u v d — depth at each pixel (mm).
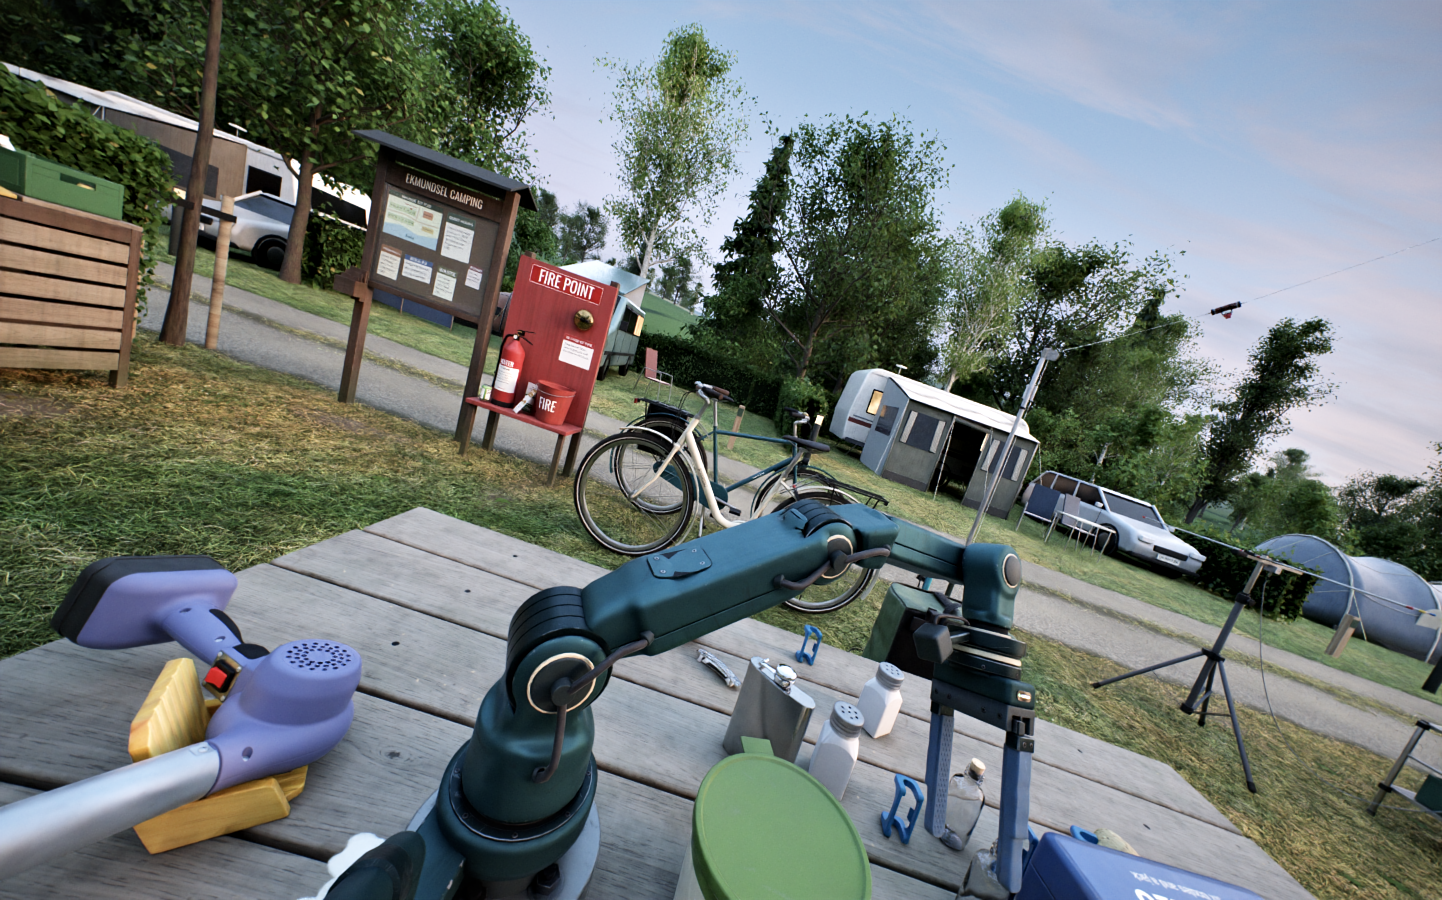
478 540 884
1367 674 7362
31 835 273
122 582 419
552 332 3544
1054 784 763
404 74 8440
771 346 18119
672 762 553
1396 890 2231
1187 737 2985
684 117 17430
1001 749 804
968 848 581
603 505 3400
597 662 330
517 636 329
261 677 383
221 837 366
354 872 223
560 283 3490
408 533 830
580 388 3597
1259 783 2748
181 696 378
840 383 28404
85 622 413
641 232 18165
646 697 639
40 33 30600
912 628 1113
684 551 391
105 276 2545
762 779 423
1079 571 7708
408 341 7333
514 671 314
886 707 708
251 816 373
